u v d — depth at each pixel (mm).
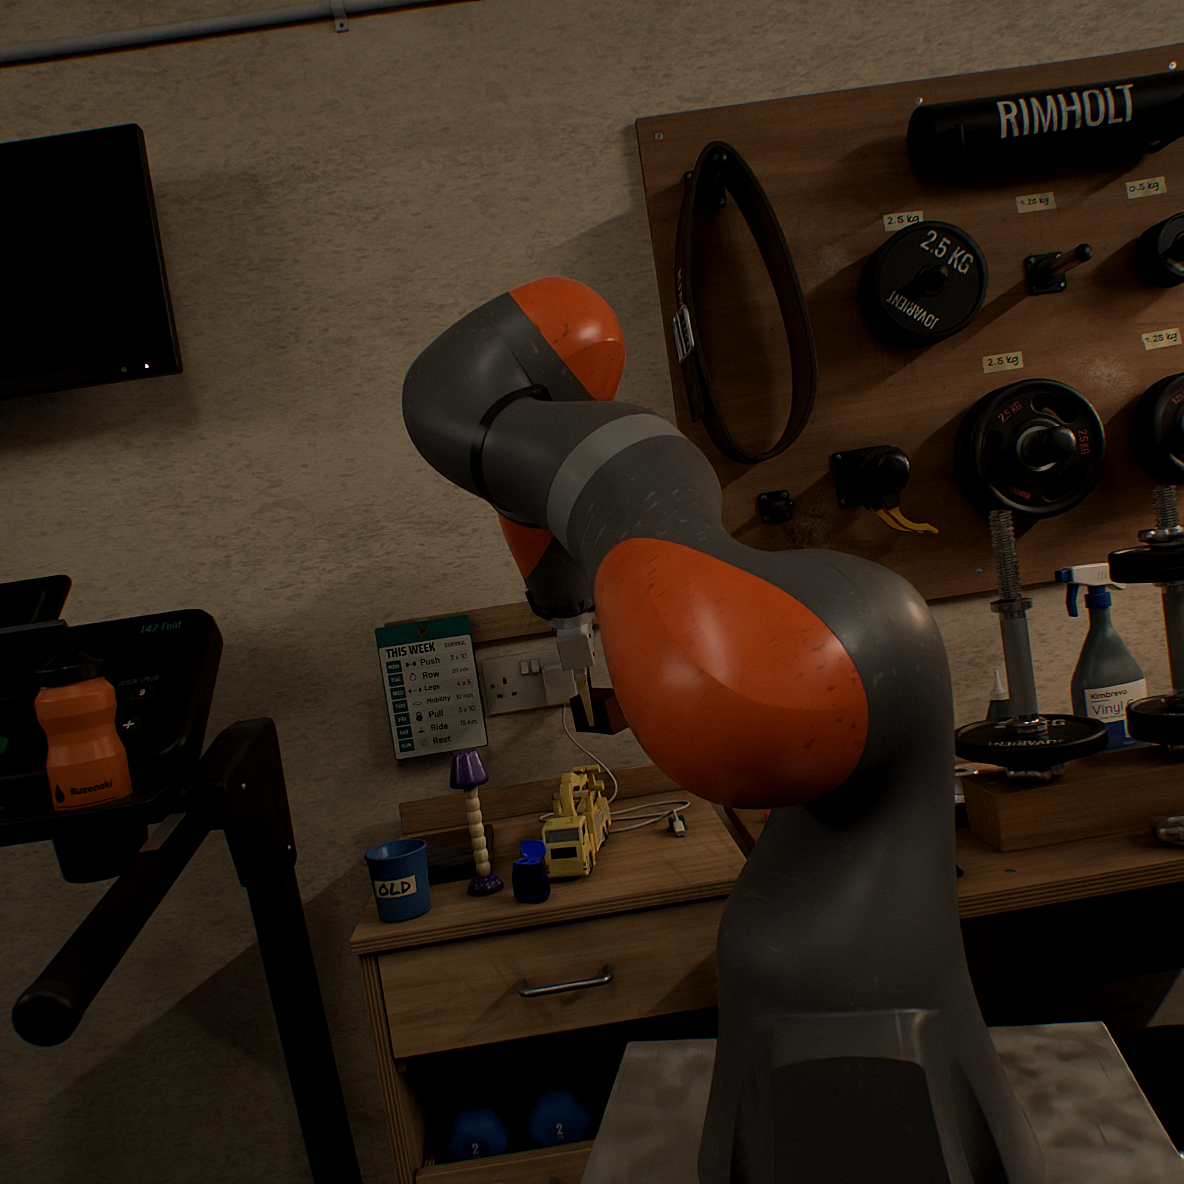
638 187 1524
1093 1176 689
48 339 1382
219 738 1163
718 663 626
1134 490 1558
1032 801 1135
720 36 1516
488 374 896
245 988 1574
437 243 1519
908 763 690
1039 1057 840
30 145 1367
